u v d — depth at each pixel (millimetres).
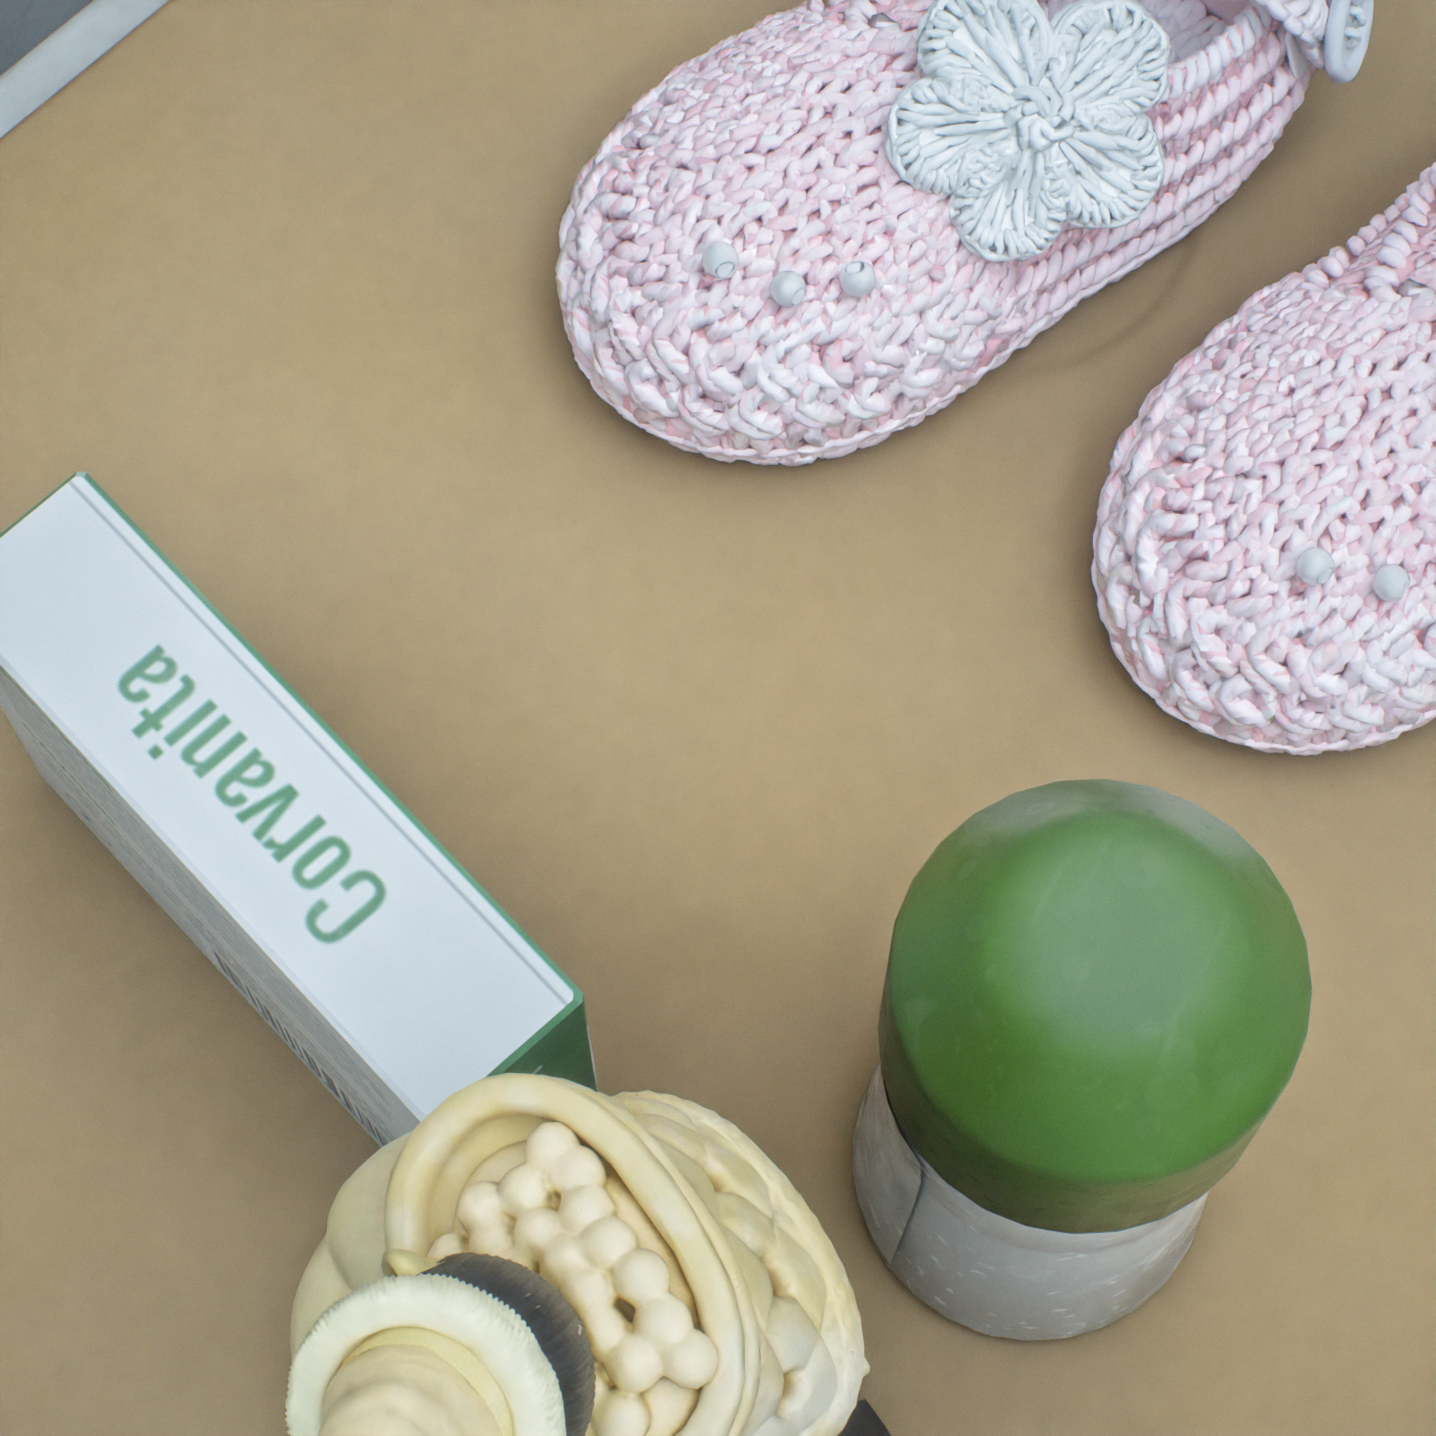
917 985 300
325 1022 329
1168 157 401
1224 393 383
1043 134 381
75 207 426
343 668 402
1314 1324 373
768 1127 381
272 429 414
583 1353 231
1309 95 432
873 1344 372
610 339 398
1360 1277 375
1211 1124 295
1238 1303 374
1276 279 422
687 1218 242
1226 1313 373
